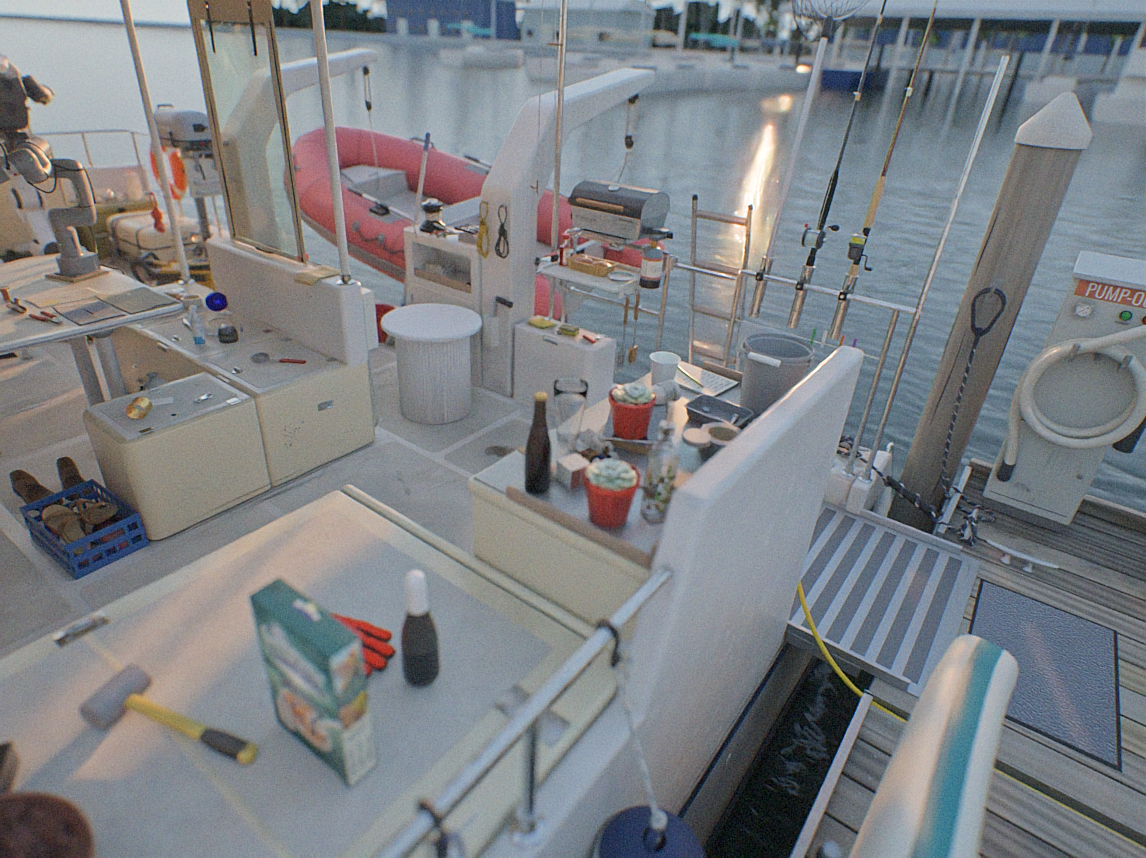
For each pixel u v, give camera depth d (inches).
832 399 66.75
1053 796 74.75
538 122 131.38
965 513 120.02
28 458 119.33
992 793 73.30
